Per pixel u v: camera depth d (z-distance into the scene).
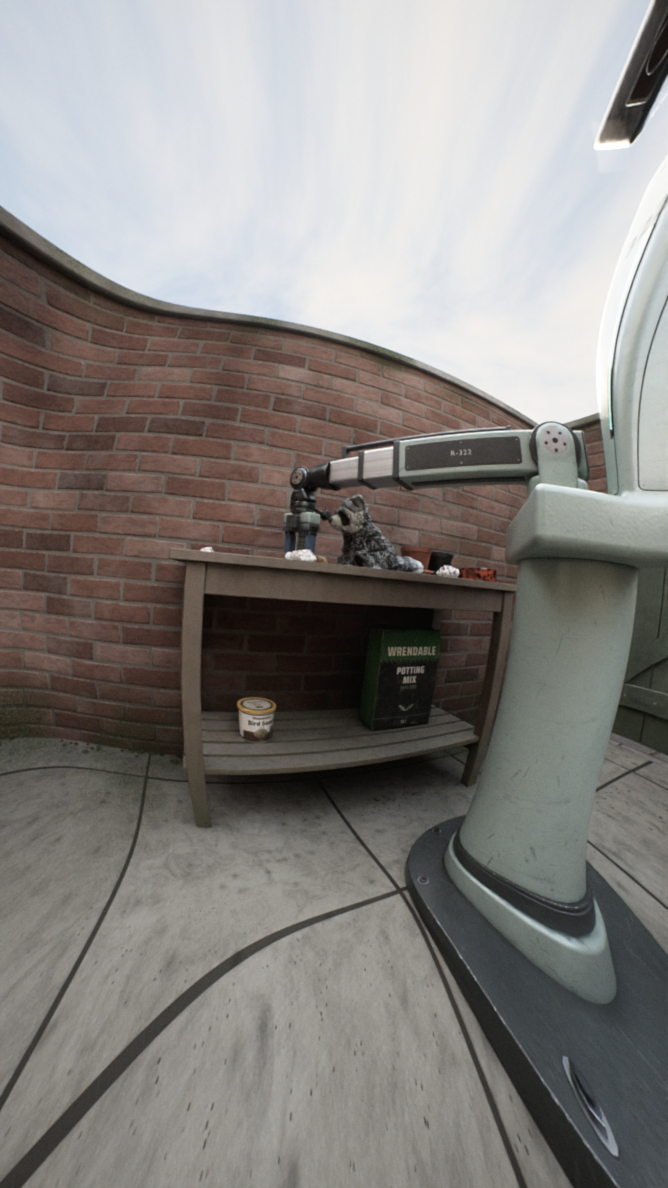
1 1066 0.389
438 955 0.444
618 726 1.190
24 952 0.447
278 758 0.858
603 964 0.429
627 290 0.372
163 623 1.092
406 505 1.403
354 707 1.366
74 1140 0.355
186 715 0.710
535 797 0.453
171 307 0.966
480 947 0.431
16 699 0.871
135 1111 0.358
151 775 0.918
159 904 0.476
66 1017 0.400
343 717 1.223
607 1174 0.352
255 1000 0.394
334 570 0.801
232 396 1.127
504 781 0.513
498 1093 0.380
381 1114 0.357
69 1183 0.345
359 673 1.365
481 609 1.008
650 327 0.344
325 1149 0.345
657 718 1.057
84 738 0.968
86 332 0.890
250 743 0.925
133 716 1.053
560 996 0.415
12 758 0.786
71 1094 0.369
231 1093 0.358
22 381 0.837
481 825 0.527
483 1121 0.369
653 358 0.340
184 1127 0.350
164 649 1.097
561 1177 0.366
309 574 0.810
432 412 1.438
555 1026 0.396
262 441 1.180
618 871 0.620
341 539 1.309
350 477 0.819
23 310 0.837
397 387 1.366
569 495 0.383
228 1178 0.337
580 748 0.430
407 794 1.026
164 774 0.951
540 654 0.502
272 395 1.182
